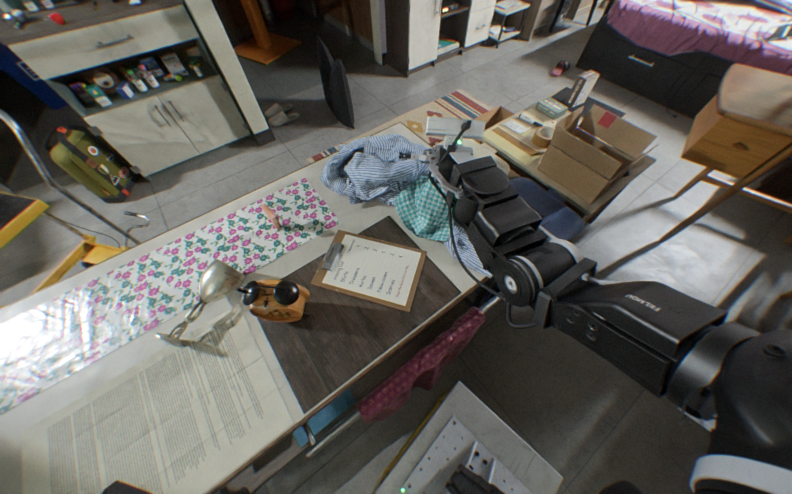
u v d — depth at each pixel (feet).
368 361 1.934
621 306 0.747
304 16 11.158
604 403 3.893
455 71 8.729
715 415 0.680
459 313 4.059
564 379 4.061
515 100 7.843
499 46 9.575
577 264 1.024
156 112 5.512
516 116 4.889
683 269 4.977
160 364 1.944
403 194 2.510
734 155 3.806
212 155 6.778
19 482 1.615
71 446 1.700
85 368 1.940
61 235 5.562
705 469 0.518
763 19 6.613
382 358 1.949
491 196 1.199
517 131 4.648
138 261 2.387
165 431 1.735
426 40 8.013
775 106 3.561
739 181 3.997
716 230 5.412
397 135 2.556
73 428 1.750
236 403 1.811
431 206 2.334
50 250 5.375
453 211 1.453
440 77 8.551
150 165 6.054
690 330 0.652
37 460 1.666
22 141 3.108
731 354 0.581
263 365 1.932
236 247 2.449
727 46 6.243
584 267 1.002
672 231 4.991
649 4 7.142
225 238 2.502
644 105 7.633
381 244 2.427
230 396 1.833
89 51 4.492
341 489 3.443
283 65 9.078
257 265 2.351
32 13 4.427
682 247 5.219
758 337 0.579
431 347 2.261
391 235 2.494
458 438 2.385
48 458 1.670
